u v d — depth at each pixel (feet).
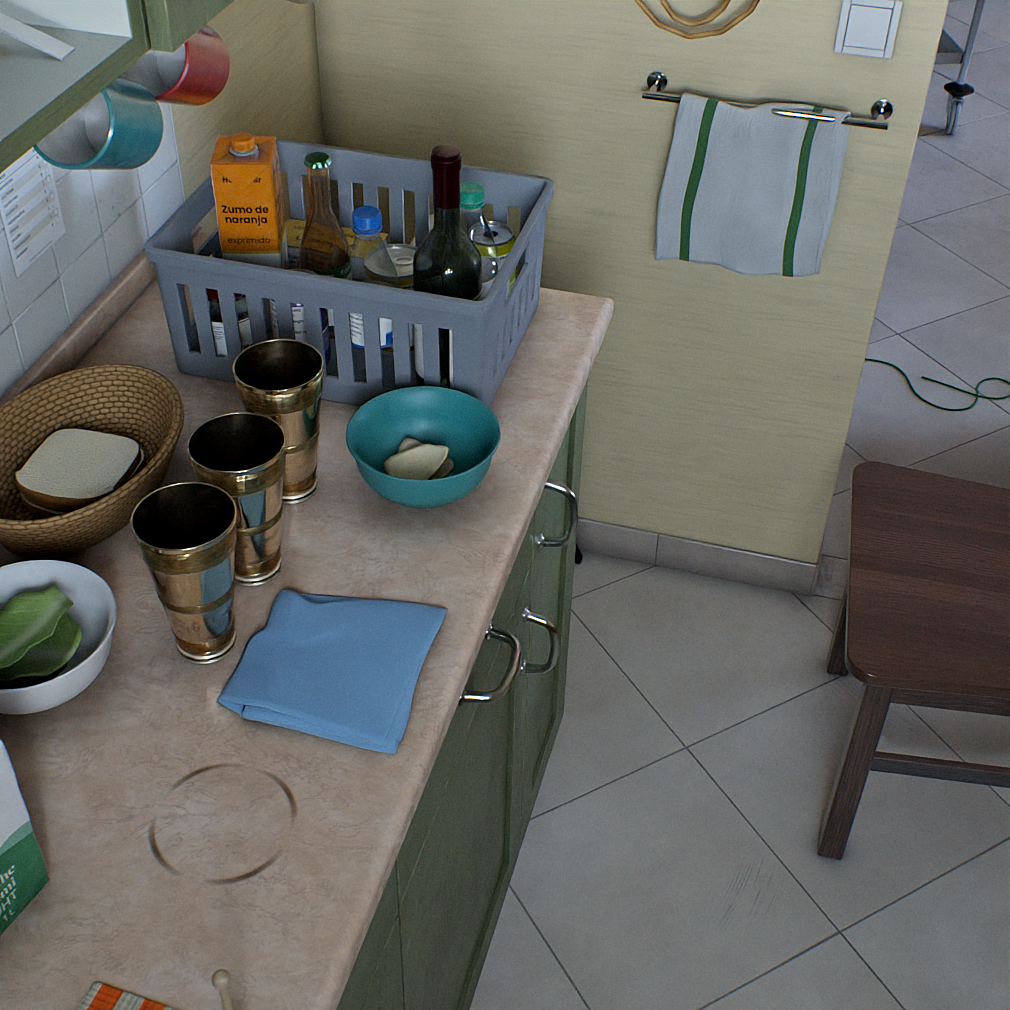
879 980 6.495
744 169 6.576
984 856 7.037
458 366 4.769
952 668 6.054
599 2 6.526
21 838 3.287
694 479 8.198
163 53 4.229
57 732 3.834
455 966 5.549
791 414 7.706
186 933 3.352
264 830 3.589
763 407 7.730
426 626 4.118
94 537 4.356
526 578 5.280
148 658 4.055
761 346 7.480
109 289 5.409
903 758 6.457
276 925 3.372
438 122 7.173
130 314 5.498
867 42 6.257
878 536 6.728
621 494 8.435
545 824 7.157
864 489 7.012
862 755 6.458
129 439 4.654
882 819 7.208
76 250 5.151
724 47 6.493
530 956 6.565
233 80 6.206
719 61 6.543
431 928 4.868
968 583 6.483
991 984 6.481
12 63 3.070
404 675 3.967
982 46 15.368
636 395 7.927
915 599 6.387
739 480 8.107
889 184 6.691
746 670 8.014
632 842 7.076
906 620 6.277
